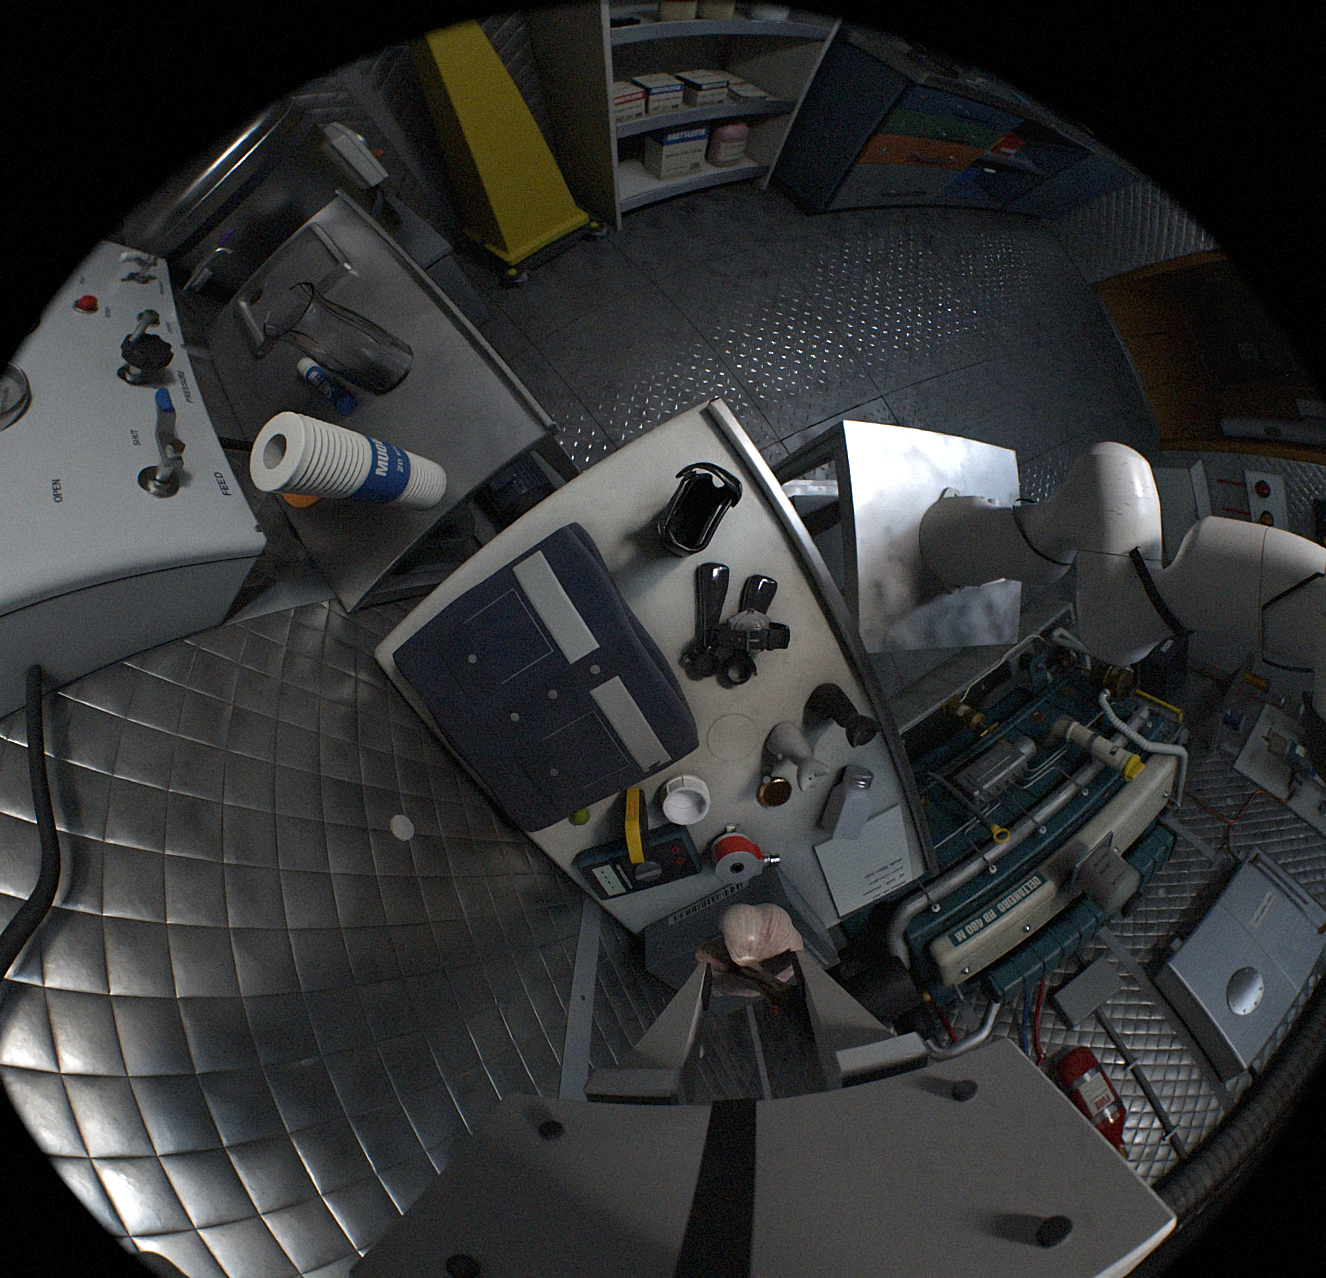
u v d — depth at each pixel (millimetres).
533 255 675
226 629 261
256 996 157
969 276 661
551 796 458
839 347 905
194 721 204
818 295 814
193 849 167
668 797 497
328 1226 68
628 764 448
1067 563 328
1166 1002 415
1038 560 347
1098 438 901
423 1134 187
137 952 91
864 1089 64
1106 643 271
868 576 578
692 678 479
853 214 598
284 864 239
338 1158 120
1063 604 1094
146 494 106
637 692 413
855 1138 50
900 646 625
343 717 380
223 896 175
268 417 313
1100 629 273
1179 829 714
